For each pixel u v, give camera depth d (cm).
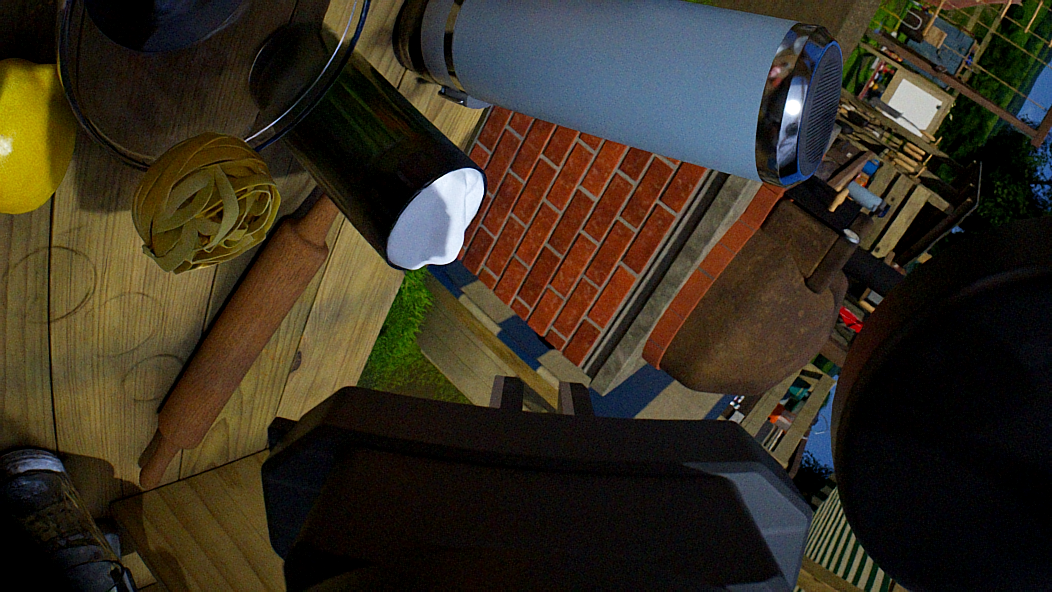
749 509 12.8
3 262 24.8
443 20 41.1
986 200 2105.1
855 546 297.0
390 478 10.9
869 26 705.9
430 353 255.9
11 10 21.9
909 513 28.6
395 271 58.8
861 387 31.7
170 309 37.4
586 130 38.6
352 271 53.3
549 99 38.0
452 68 41.2
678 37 35.1
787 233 197.6
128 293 33.7
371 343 61.6
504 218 220.4
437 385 312.0
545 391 217.9
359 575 6.6
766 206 200.8
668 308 194.1
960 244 34.1
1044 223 31.6
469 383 247.2
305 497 11.5
